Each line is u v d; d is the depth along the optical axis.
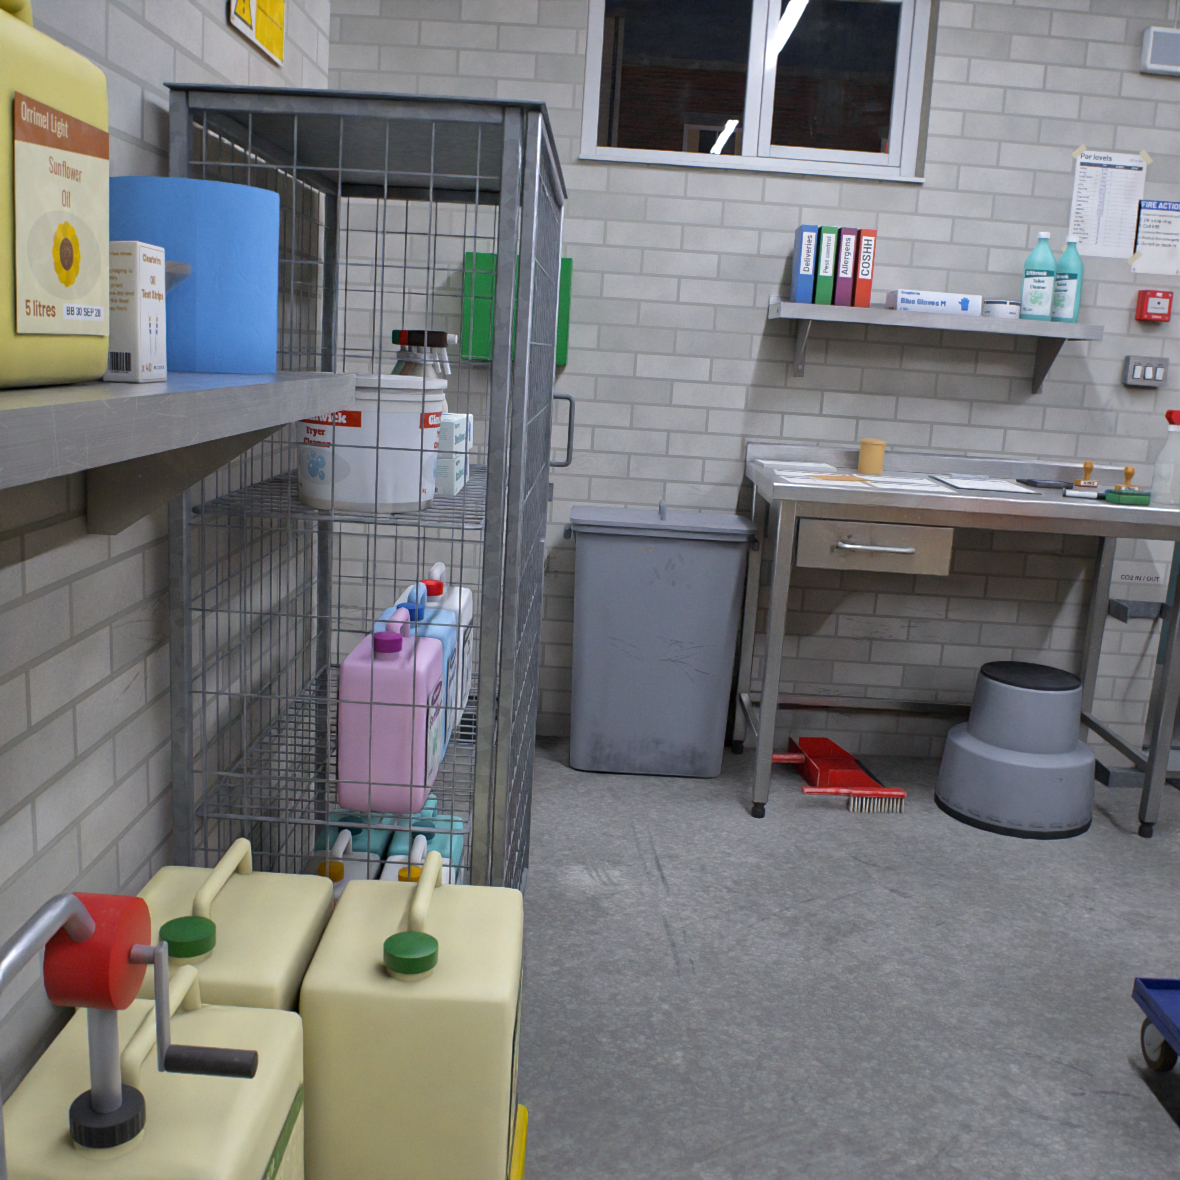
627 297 3.424
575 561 3.285
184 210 1.174
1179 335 3.434
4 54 0.682
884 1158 1.785
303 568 2.328
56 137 0.752
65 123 0.763
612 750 3.369
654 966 2.328
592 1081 1.942
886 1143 1.821
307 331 2.237
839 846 2.970
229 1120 1.065
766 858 2.873
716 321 3.436
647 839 2.944
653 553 3.239
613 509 3.444
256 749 2.187
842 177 3.354
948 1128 1.865
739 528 3.219
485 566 1.599
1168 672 3.041
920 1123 1.875
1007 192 3.358
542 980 2.250
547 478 2.429
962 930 2.552
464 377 3.471
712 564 3.245
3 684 1.204
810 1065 2.022
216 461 1.361
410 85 3.310
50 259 0.757
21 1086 1.089
